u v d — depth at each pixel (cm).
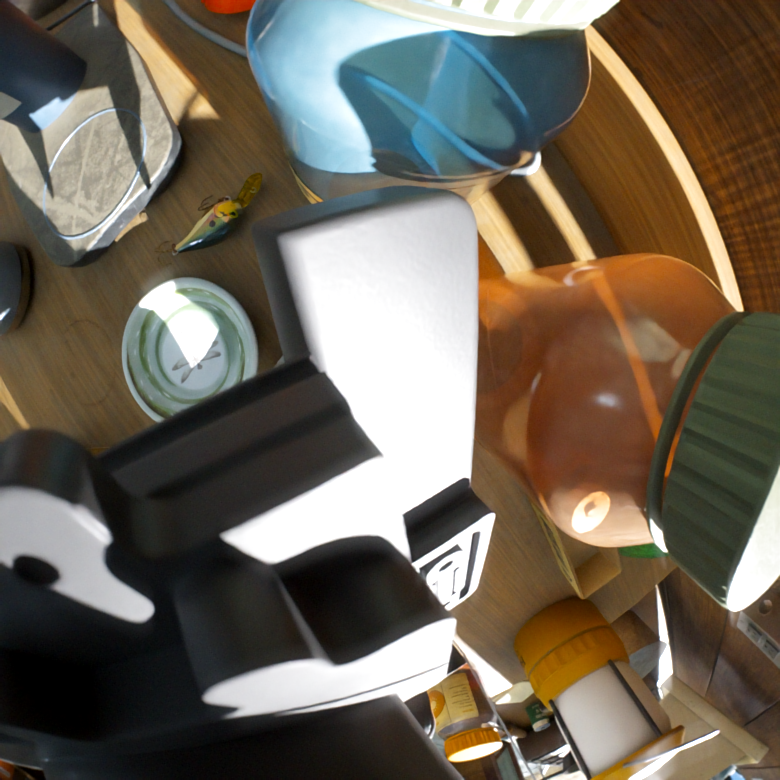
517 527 27.1
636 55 10.0
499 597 29.0
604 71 11.4
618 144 15.1
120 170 15.2
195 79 16.1
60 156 13.7
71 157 14.0
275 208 19.7
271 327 21.4
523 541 27.6
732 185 11.1
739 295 15.0
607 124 14.6
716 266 14.4
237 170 18.7
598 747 14.7
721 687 41.0
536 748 44.6
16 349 18.7
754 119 6.8
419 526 6.0
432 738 181.2
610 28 9.6
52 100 10.7
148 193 16.7
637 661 32.3
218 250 19.8
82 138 13.8
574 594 30.6
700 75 7.7
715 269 14.5
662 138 12.2
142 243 18.9
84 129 13.6
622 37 9.6
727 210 12.6
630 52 10.1
